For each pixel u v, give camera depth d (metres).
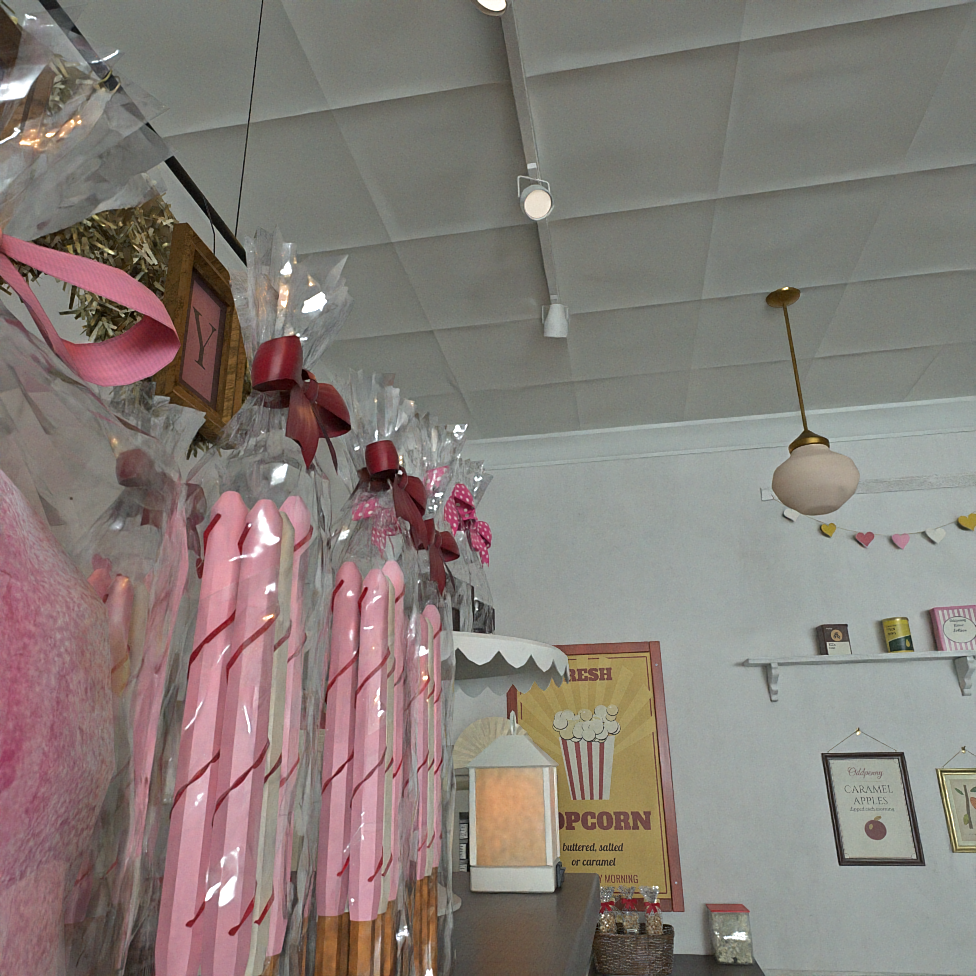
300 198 2.473
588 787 3.713
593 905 0.664
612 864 3.583
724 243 2.730
